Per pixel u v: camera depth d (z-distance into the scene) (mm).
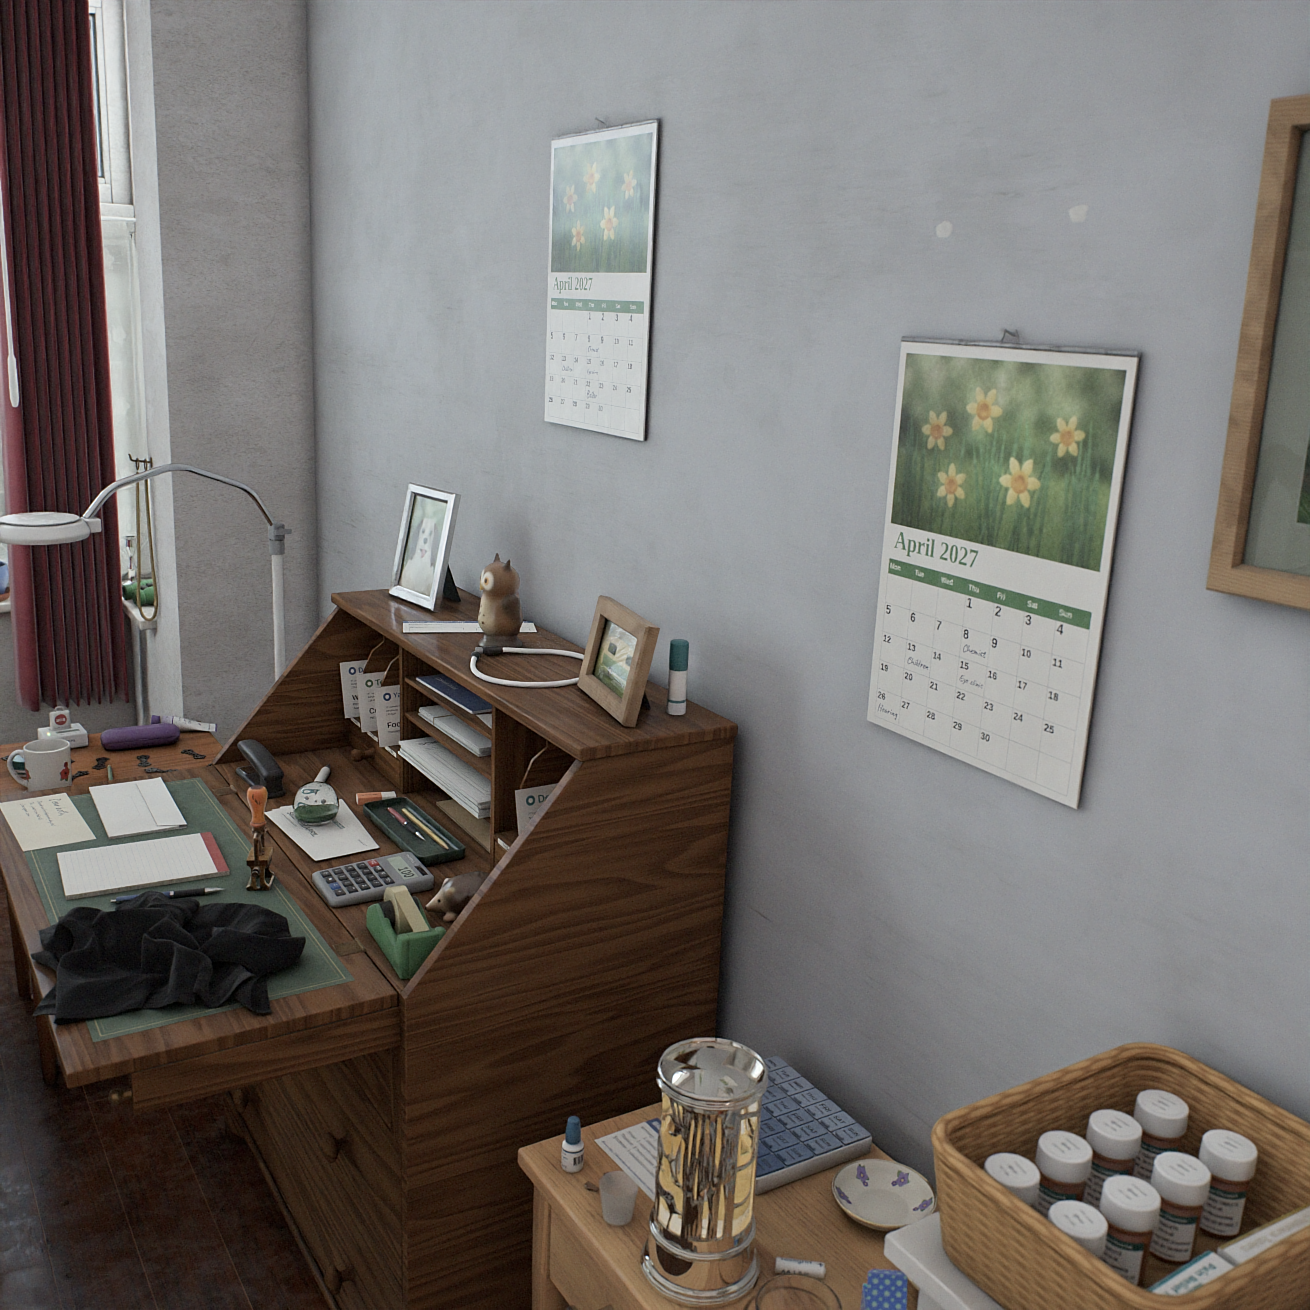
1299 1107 1073
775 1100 1552
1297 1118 1038
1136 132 1114
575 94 1905
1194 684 1120
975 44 1255
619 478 1907
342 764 2260
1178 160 1082
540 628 2110
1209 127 1055
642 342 1802
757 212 1569
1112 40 1125
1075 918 1257
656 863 1662
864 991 1542
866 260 1415
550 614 2137
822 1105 1545
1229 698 1092
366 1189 1720
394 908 1623
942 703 1372
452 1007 1549
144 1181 2292
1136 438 1145
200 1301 2026
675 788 1649
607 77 1826
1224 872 1112
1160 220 1103
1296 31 986
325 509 3071
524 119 2046
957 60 1277
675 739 1620
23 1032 2729
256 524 3067
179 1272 2083
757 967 1728
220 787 2130
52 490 3191
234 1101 2187
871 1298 1207
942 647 1364
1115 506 1162
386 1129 1621
